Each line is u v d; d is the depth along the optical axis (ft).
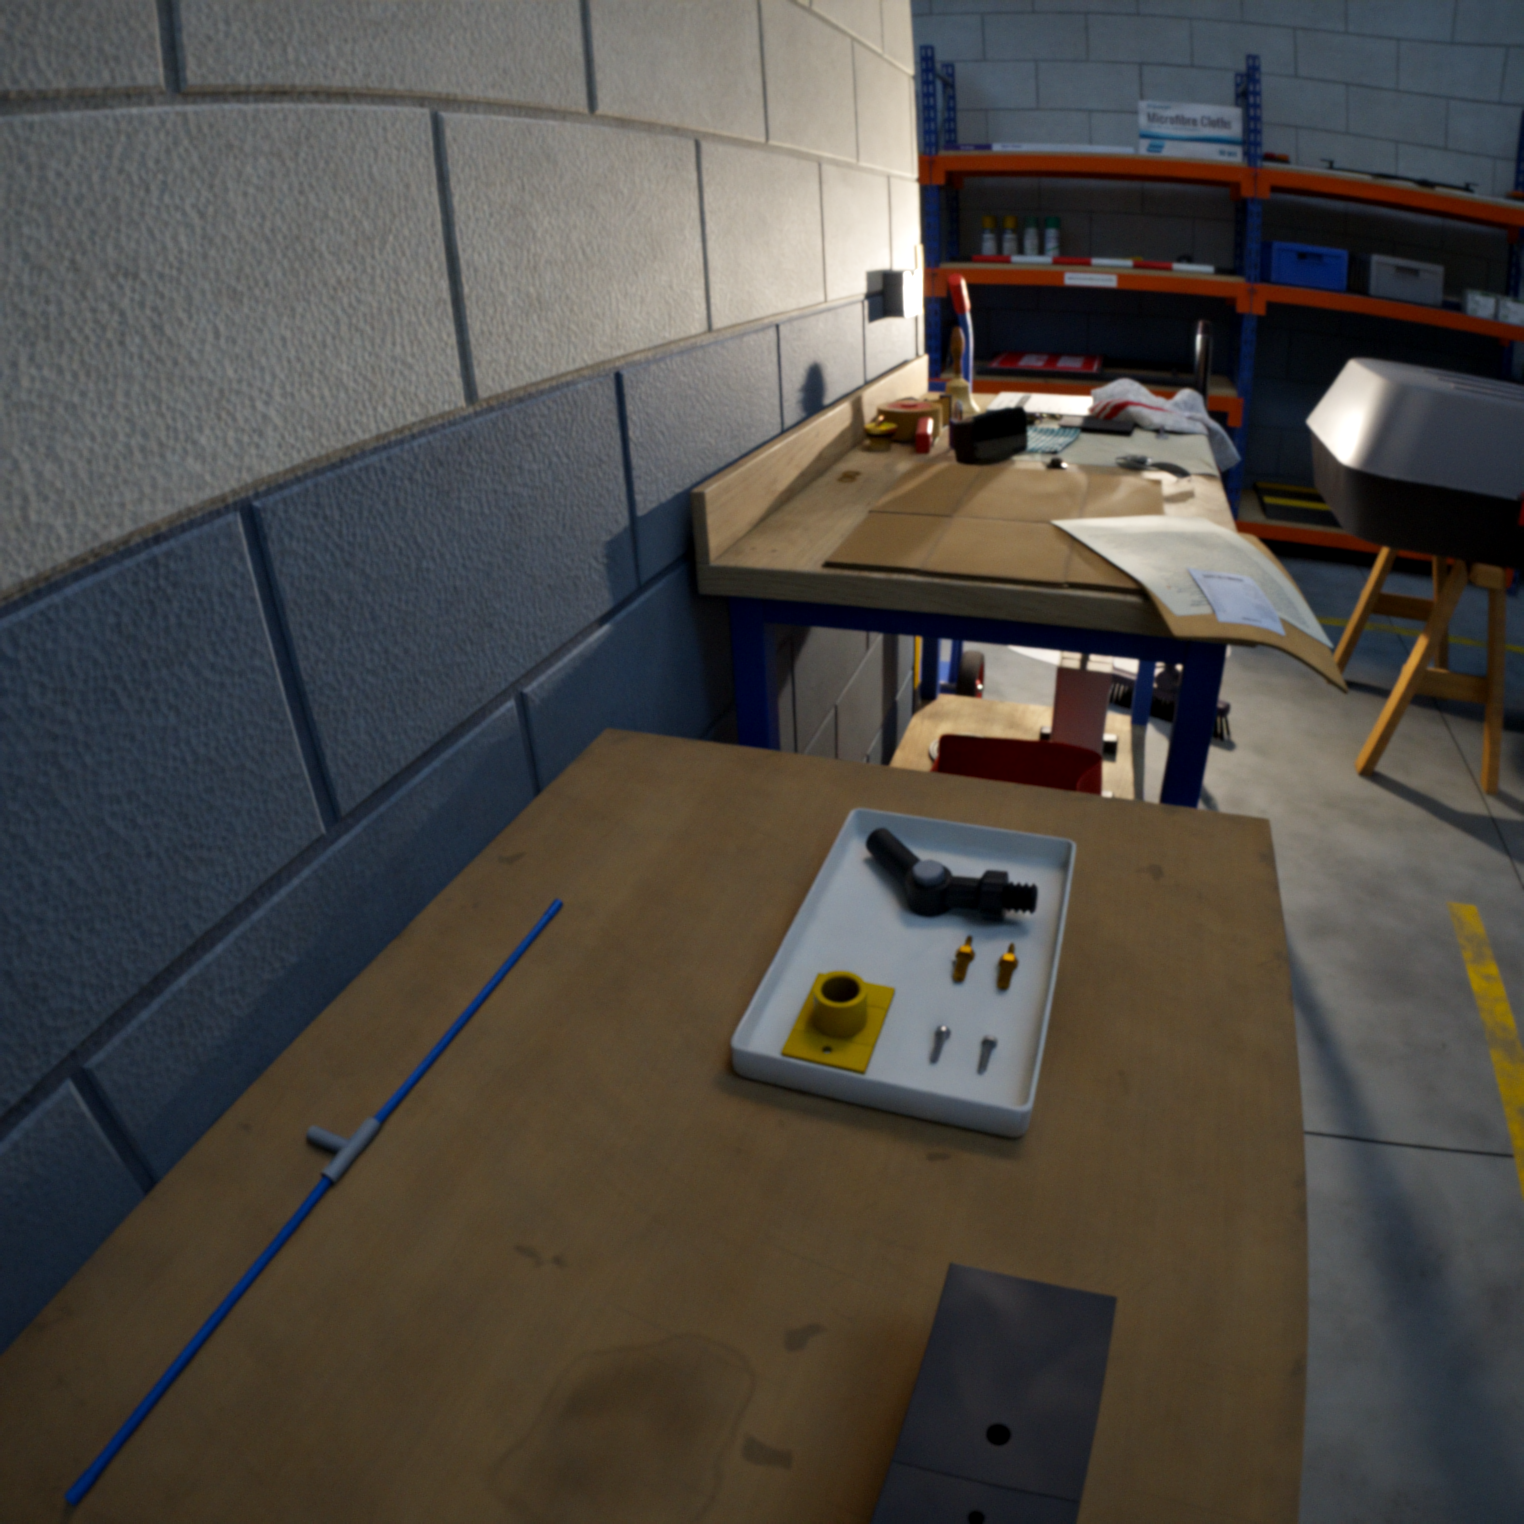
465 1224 1.529
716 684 3.902
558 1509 1.103
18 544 1.230
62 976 1.389
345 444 1.856
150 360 1.387
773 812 2.590
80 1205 1.419
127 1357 1.262
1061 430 5.070
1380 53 9.427
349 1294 1.405
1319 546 12.464
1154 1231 1.420
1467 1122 4.243
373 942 2.154
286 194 1.565
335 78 1.585
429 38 1.788
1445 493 5.880
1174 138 9.998
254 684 1.733
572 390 2.613
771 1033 1.874
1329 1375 3.258
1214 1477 1.045
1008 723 7.063
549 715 2.752
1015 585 3.057
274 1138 1.692
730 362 3.593
